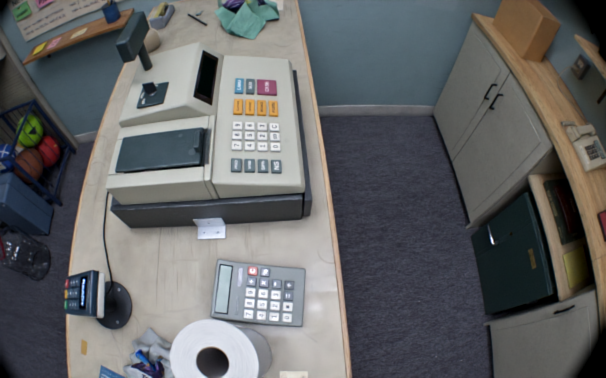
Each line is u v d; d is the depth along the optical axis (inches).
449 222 63.78
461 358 49.47
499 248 50.14
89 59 51.07
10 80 45.45
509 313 52.59
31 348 46.76
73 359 18.95
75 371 18.41
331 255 24.21
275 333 21.38
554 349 28.31
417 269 59.13
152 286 22.81
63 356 47.59
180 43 37.33
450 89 62.52
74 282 17.54
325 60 61.11
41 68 48.41
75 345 19.64
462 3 45.92
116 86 33.88
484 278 54.96
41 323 50.53
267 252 24.35
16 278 55.04
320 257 24.15
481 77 49.37
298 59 34.89
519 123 40.39
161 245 24.48
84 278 16.74
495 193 49.86
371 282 58.23
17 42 39.33
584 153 29.28
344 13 50.52
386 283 58.03
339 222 64.19
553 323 30.23
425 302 55.82
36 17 36.25
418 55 59.65
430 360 50.01
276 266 23.18
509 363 39.39
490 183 51.22
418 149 72.80
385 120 76.87
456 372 48.12
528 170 39.55
